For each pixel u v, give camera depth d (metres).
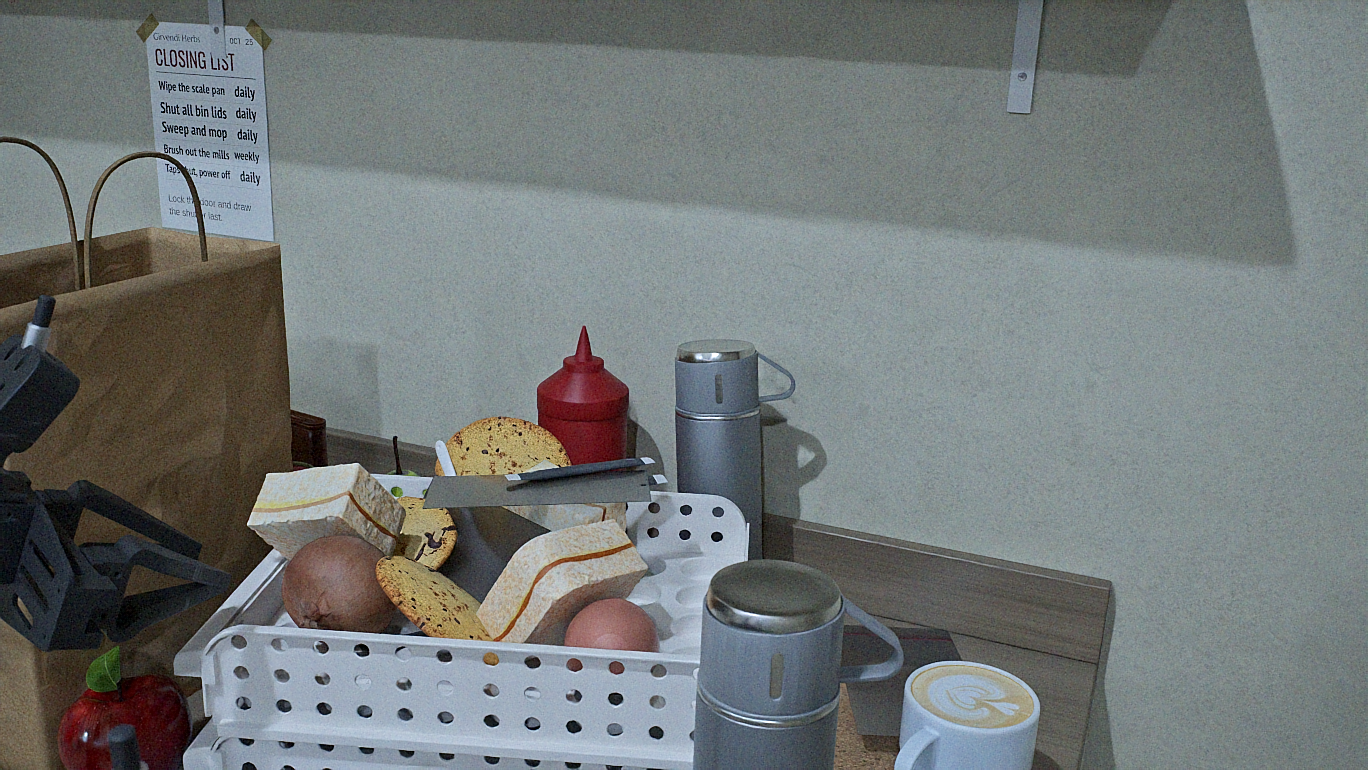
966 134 0.964
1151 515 0.985
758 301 1.068
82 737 0.761
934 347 1.018
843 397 1.061
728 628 0.564
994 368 1.003
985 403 1.014
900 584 1.064
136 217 1.320
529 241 1.141
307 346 1.275
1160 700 1.022
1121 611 1.015
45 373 0.598
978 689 0.802
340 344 1.258
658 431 1.140
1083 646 1.015
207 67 1.230
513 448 0.940
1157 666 1.015
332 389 1.277
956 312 1.003
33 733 0.793
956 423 1.028
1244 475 0.950
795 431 1.087
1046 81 0.931
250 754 0.760
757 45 1.010
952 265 0.995
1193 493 0.968
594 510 0.856
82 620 0.599
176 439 0.864
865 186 1.005
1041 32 0.923
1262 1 0.862
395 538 0.853
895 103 0.979
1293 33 0.860
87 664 0.818
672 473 1.146
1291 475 0.936
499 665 0.729
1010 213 0.966
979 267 0.987
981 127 0.958
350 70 1.168
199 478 0.891
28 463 0.752
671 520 0.957
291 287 1.263
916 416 1.040
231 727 0.745
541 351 1.167
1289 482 0.938
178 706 0.793
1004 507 1.031
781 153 1.026
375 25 1.144
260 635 0.734
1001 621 1.037
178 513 0.876
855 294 1.033
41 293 0.894
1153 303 0.943
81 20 1.279
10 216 1.393
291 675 0.741
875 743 0.885
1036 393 0.995
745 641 0.560
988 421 1.017
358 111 1.176
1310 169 0.878
